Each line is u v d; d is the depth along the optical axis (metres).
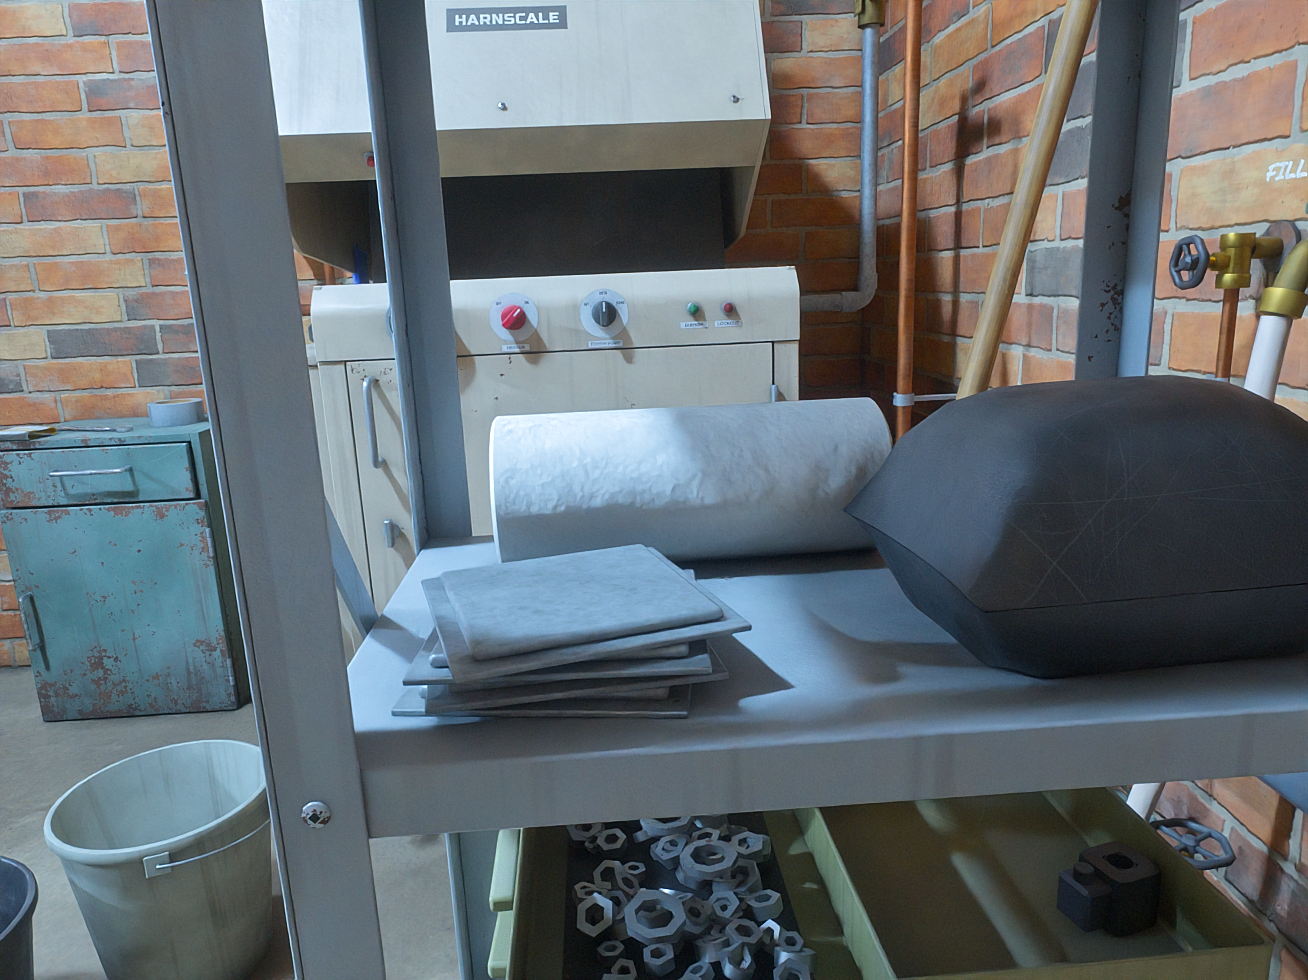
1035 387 0.393
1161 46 0.534
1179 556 0.331
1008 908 0.485
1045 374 1.300
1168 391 0.355
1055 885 0.501
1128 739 0.325
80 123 1.980
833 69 2.045
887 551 0.434
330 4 1.258
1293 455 0.342
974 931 0.469
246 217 0.264
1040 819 0.561
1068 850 0.530
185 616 1.918
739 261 2.131
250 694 2.046
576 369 1.308
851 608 0.439
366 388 1.254
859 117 2.072
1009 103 1.365
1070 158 1.202
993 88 1.416
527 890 0.487
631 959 0.454
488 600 0.373
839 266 2.147
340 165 1.273
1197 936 0.444
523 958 0.445
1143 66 0.552
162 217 2.034
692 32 1.268
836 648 0.393
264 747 0.303
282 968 1.216
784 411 0.499
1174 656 0.348
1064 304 1.237
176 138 0.259
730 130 1.257
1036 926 0.471
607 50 1.256
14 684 2.162
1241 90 0.883
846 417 0.494
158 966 1.121
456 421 0.578
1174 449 0.337
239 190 0.263
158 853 1.066
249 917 1.188
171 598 1.907
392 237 0.536
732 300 1.298
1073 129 1.191
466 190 1.522
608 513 0.475
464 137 1.236
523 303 1.281
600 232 1.529
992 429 0.369
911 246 1.260
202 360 0.273
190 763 1.307
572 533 0.478
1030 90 1.299
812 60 2.038
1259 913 0.919
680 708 0.338
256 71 0.256
